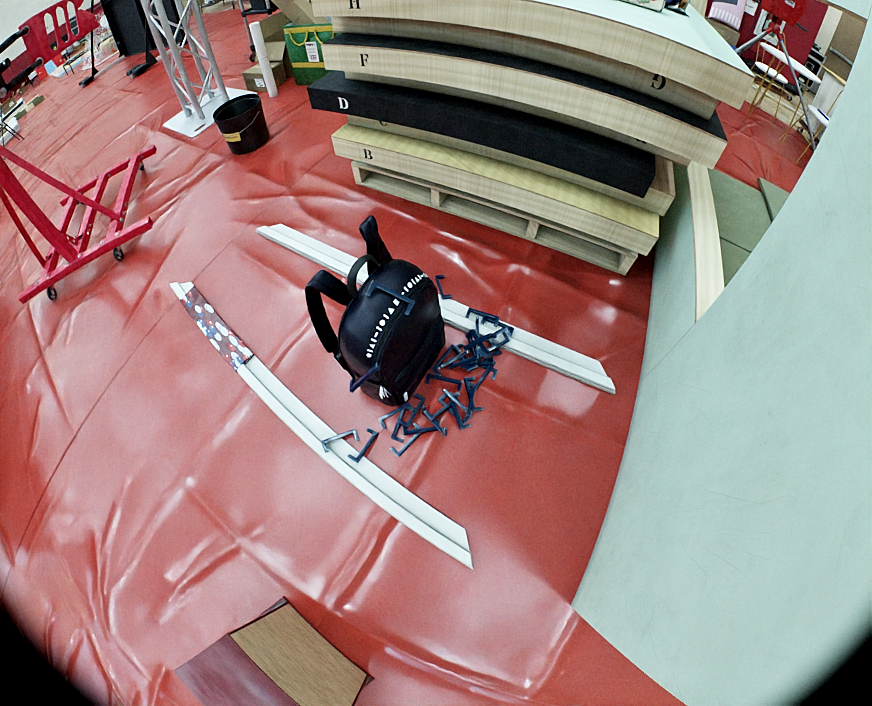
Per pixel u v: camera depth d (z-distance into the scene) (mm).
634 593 414
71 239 1138
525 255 1317
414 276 818
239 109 1738
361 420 955
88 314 1104
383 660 540
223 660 310
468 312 1128
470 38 877
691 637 214
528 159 1113
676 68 611
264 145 1774
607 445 903
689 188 1006
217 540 697
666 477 555
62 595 378
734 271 1247
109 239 1200
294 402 960
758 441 324
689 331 731
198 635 491
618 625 385
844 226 250
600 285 1239
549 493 831
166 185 1609
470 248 1334
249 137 1669
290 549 716
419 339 889
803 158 2035
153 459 808
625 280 1253
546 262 1299
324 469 864
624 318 1156
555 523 779
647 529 516
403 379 878
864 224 212
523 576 694
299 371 1036
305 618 596
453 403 964
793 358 311
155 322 1109
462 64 852
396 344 778
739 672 109
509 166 1148
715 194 1551
